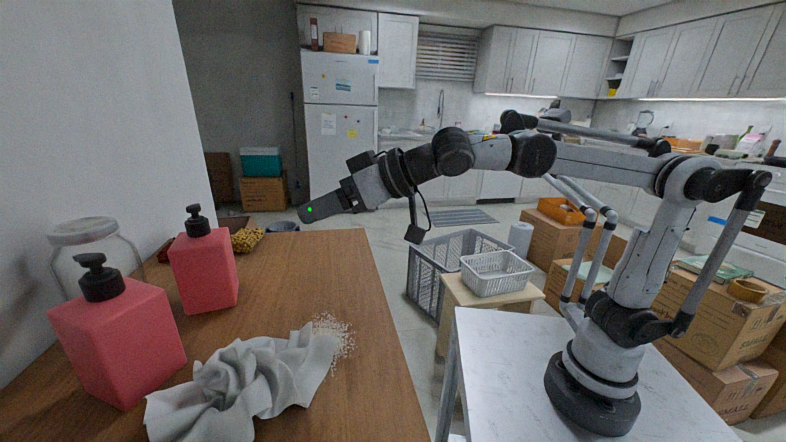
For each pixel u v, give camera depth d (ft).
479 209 12.364
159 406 1.053
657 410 1.877
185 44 9.985
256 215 10.808
